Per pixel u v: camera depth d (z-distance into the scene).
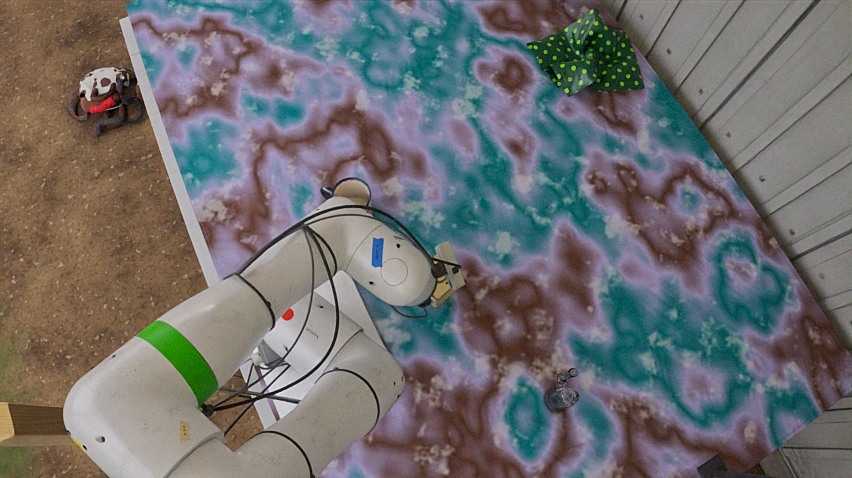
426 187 1.317
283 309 0.764
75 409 0.556
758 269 1.282
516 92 1.423
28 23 2.369
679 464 1.119
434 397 1.149
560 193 1.327
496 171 1.340
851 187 1.098
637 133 1.398
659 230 1.306
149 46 1.431
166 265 1.994
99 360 1.860
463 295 1.229
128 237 2.025
